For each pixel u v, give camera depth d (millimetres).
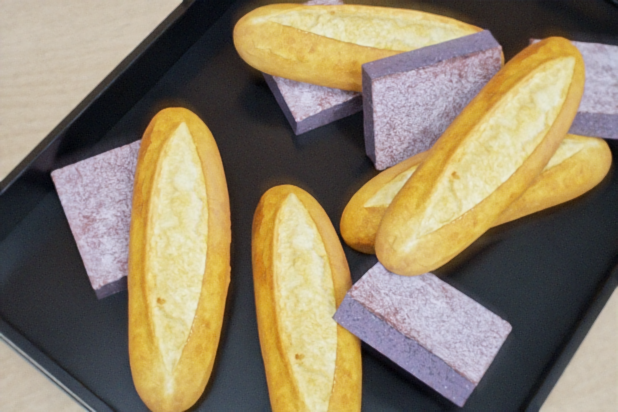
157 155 573
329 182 648
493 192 561
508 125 566
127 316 601
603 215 641
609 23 715
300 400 538
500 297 613
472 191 557
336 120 670
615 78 648
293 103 652
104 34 712
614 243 632
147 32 714
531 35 708
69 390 534
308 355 547
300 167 652
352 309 546
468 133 567
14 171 595
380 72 597
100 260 596
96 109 629
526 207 618
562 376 600
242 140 661
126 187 620
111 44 708
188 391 551
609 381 600
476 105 581
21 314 600
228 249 579
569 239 633
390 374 588
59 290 608
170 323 547
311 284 567
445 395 535
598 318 619
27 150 666
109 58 702
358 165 654
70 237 625
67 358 587
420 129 632
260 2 716
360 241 612
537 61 582
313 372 544
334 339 554
